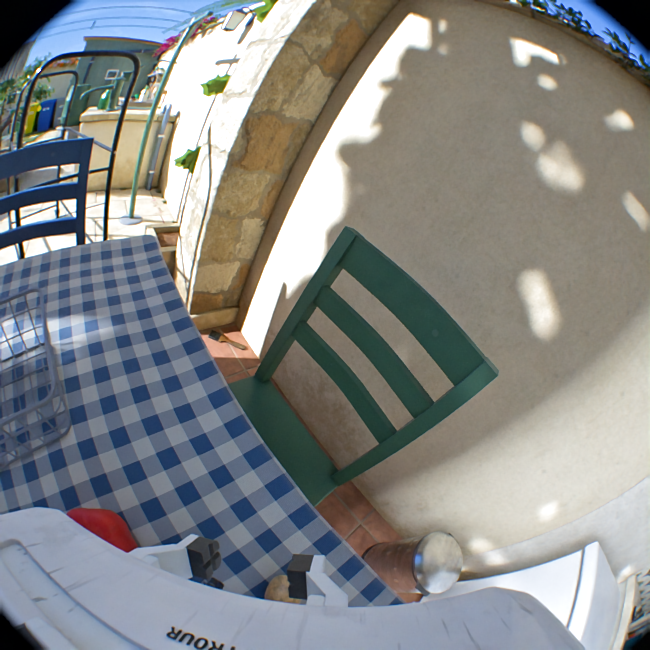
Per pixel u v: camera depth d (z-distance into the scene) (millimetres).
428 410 475
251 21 806
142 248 472
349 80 663
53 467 168
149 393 310
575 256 442
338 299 572
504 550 686
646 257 293
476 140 511
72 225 479
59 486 160
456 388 437
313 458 681
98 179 1586
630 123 170
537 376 573
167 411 309
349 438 1097
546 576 423
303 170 914
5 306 210
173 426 300
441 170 606
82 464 198
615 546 342
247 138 717
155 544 191
